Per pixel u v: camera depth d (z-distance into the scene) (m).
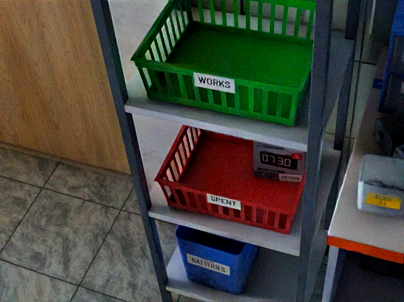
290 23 1.528
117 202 2.362
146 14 1.704
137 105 1.381
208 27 1.523
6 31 2.088
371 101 1.360
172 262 2.006
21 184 2.458
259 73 1.411
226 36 1.507
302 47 1.459
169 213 1.659
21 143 2.563
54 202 2.386
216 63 1.445
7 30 2.082
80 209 2.354
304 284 1.649
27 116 2.406
